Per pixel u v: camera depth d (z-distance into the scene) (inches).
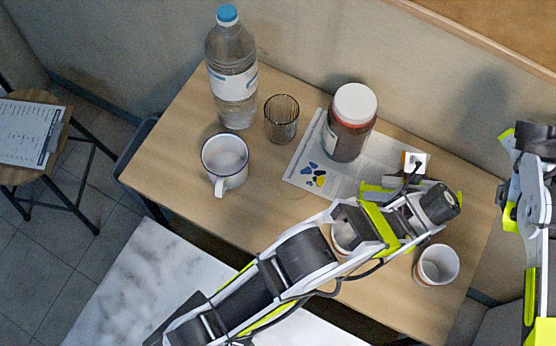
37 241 69.55
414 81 34.91
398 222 29.71
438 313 34.88
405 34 31.27
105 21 50.87
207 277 35.02
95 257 69.08
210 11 39.98
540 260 16.99
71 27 56.71
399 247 27.03
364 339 50.50
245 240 36.63
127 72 60.14
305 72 41.06
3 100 56.71
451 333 66.47
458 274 36.05
